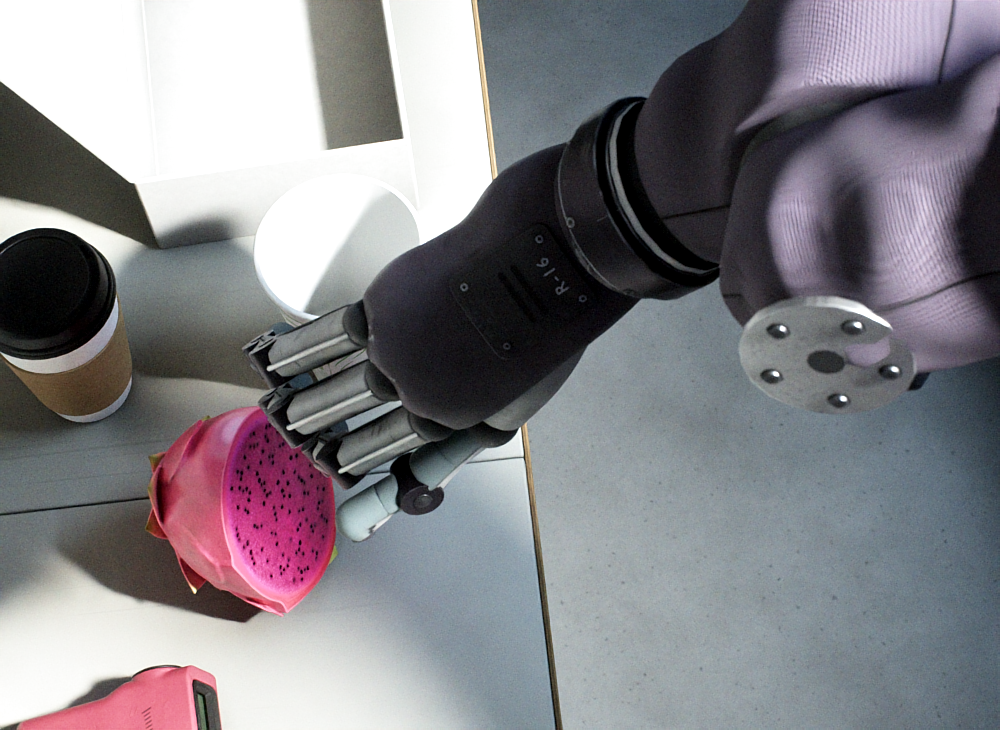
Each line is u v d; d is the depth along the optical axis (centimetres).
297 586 89.4
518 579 92.2
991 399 195.3
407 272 63.9
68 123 91.3
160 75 106.3
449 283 63.2
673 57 216.4
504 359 63.8
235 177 96.7
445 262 63.3
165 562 93.3
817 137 50.1
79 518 94.5
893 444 193.3
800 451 193.3
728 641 184.3
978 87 46.9
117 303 91.4
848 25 52.4
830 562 187.7
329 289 96.8
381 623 91.4
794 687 182.0
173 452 86.2
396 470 70.1
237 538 84.8
